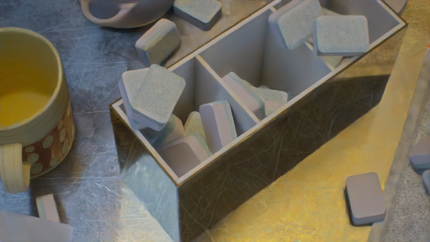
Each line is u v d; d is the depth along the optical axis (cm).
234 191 63.7
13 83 70.5
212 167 56.8
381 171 69.1
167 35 72.1
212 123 60.1
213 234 66.2
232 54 64.1
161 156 60.8
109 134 70.2
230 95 58.9
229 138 59.7
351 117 69.7
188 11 74.7
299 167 69.1
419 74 73.7
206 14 74.4
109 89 72.3
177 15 75.9
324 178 68.7
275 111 58.3
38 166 66.6
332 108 64.6
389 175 68.5
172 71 59.8
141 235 66.0
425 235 66.0
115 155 69.3
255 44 65.5
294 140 64.2
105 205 67.2
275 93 65.4
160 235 66.1
